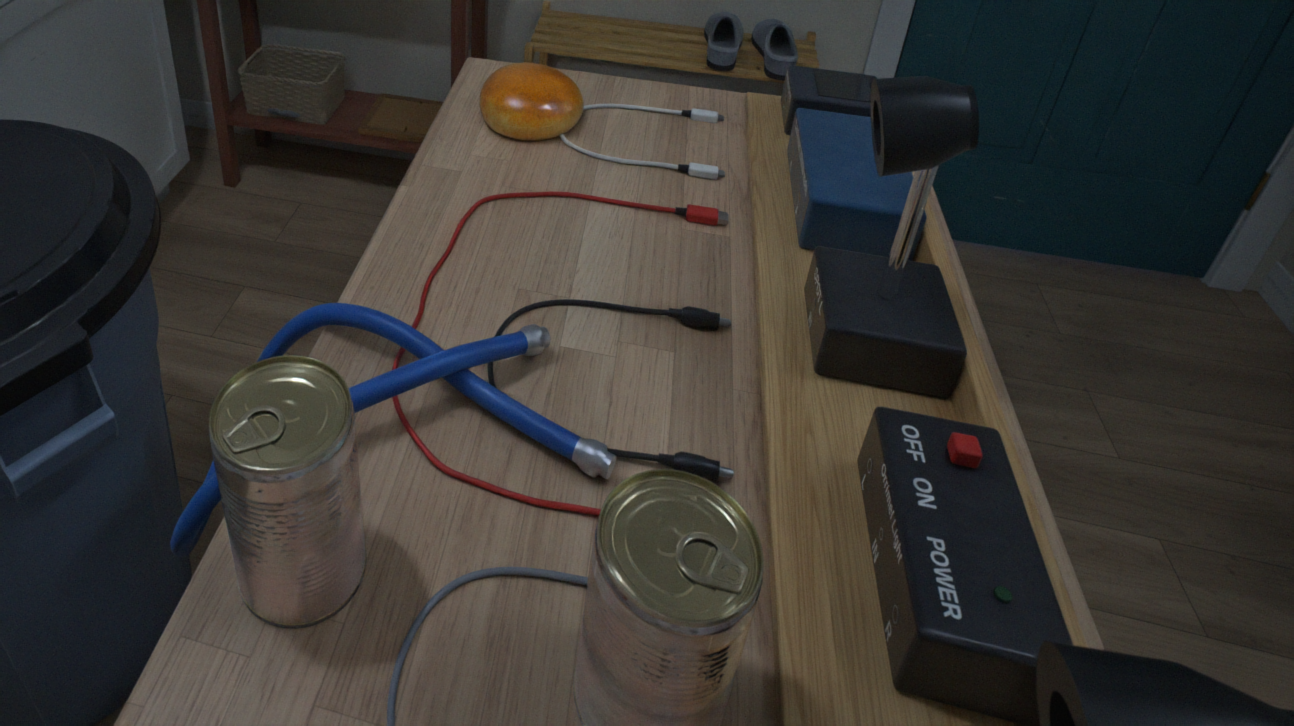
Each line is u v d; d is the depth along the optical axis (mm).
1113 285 2163
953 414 561
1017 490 457
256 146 2678
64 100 1852
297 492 405
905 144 511
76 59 1873
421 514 514
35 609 1130
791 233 718
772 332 622
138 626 1294
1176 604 1484
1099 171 2112
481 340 586
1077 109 2049
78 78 1888
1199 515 1627
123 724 416
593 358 619
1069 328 2035
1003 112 2098
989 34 2021
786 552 480
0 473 953
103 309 999
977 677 397
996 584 413
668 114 905
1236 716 226
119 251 1064
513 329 643
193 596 470
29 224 1044
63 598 1150
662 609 347
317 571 438
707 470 528
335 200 2445
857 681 423
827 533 489
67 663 1212
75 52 1867
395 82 2506
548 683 434
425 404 583
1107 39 1960
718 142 860
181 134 2328
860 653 434
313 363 455
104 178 1131
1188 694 230
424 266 701
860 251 687
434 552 493
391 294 673
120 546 1199
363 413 576
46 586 1122
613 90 948
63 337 944
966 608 403
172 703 425
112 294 1010
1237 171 2026
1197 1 1881
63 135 1219
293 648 447
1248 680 1386
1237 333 2026
